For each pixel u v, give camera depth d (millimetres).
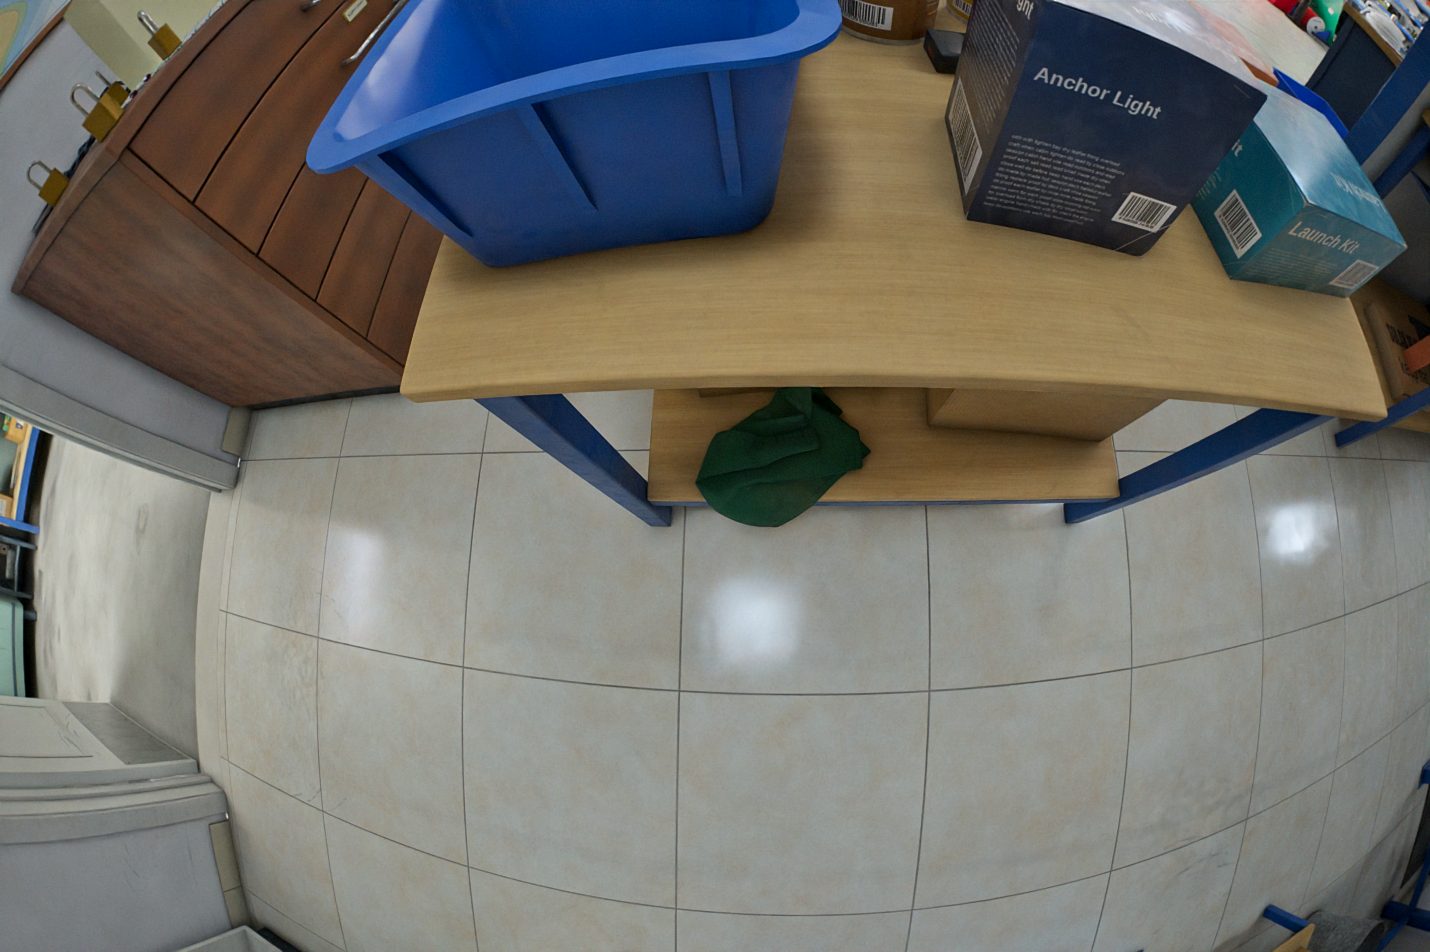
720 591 929
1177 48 131
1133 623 817
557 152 213
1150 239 263
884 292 293
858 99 341
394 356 958
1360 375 235
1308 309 257
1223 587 798
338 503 1065
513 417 418
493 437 1056
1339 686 654
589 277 318
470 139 201
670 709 883
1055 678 816
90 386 616
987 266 292
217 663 998
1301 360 248
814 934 739
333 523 1053
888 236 303
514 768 877
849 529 932
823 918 747
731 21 324
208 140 410
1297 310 258
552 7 300
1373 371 232
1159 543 847
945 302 288
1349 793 543
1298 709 676
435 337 321
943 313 286
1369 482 761
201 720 960
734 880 786
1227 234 260
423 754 898
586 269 320
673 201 272
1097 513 786
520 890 807
